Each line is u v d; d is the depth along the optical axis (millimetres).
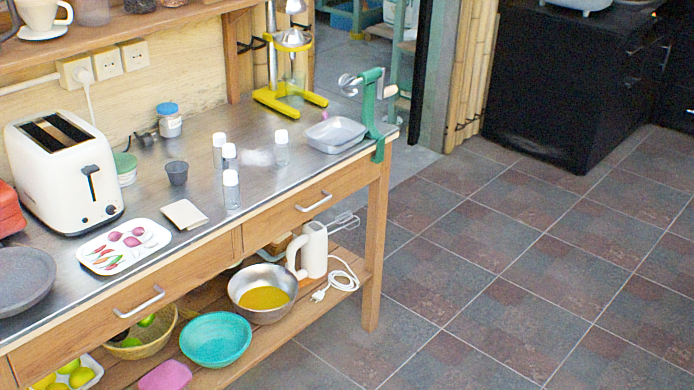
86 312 1284
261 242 1627
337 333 2301
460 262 2660
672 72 3569
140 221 1441
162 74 1773
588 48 2946
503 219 2929
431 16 3101
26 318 1197
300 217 1713
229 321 1883
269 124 1886
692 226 2931
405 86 3570
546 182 3210
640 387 2134
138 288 1367
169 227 1450
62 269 1317
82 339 1302
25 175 1394
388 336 2296
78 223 1391
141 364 1800
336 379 2125
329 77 4220
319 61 4447
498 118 3418
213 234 1463
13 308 1149
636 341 2312
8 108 1482
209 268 1515
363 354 2221
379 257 2136
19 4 1297
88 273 1309
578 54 2989
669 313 2440
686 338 2331
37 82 1493
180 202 1509
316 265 2086
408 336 2300
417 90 3275
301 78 2292
